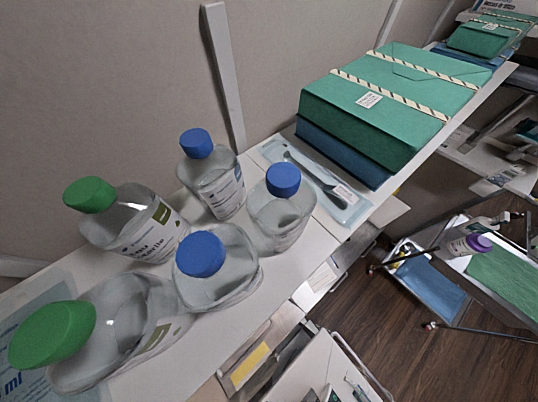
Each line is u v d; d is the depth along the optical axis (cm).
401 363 136.1
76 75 16.7
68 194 15.1
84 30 15.3
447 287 138.5
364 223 102.2
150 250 21.1
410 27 50.6
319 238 27.4
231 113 29.3
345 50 39.1
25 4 12.9
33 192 20.4
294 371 75.9
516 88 62.8
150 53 19.0
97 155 22.1
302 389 73.0
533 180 76.0
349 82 30.7
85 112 18.8
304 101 31.3
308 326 111.9
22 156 17.9
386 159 25.8
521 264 97.9
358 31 37.7
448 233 108.1
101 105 19.2
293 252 26.3
